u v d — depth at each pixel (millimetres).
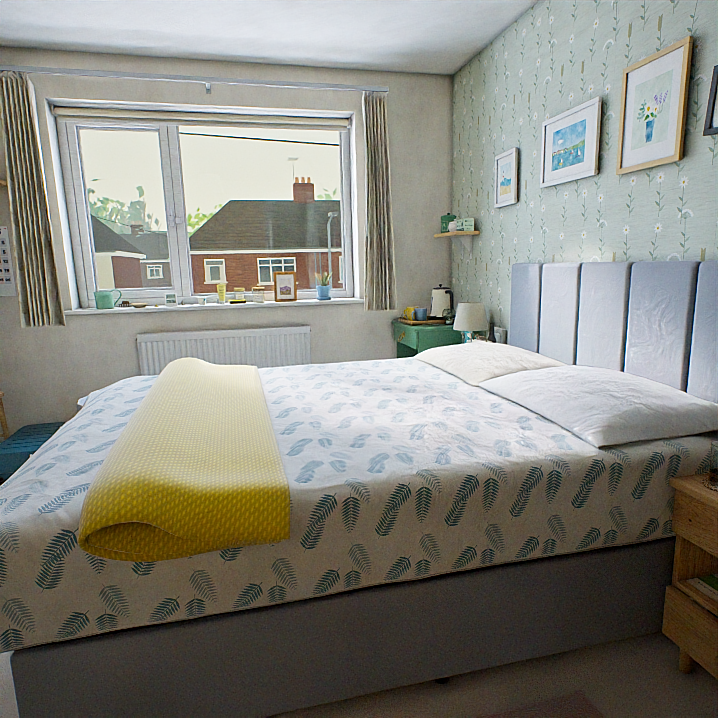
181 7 2503
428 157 3555
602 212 2197
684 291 1726
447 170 3602
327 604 1286
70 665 1163
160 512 1039
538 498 1311
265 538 1097
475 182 3286
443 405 1824
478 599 1390
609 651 1549
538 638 1461
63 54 2965
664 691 1404
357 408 1817
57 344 3222
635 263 1932
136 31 2744
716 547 1285
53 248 2920
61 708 1175
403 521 1233
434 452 1377
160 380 2003
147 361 3274
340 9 2558
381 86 3244
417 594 1342
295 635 1281
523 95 2707
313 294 3697
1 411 3079
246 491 1130
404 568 1252
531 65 2621
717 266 1606
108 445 1503
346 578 1221
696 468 1404
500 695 1402
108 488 1051
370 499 1189
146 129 3295
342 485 1196
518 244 2848
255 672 1273
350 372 2430
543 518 1328
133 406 1917
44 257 2915
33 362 3209
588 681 1441
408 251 3639
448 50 3086
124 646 1184
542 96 2549
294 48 3001
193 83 3143
